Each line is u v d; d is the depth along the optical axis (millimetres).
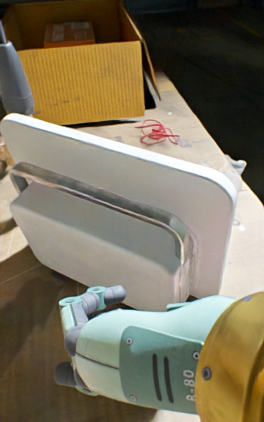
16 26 861
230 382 102
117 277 326
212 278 335
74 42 786
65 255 351
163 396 140
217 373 106
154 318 151
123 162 276
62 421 294
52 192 334
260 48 3385
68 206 320
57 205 322
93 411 300
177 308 159
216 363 108
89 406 303
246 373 100
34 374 324
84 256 329
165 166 256
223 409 102
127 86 650
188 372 133
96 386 161
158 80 833
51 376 322
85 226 302
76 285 398
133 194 300
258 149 2054
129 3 4377
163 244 282
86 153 291
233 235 449
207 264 321
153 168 263
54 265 390
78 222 306
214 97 2594
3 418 297
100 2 895
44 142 311
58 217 312
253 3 4489
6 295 390
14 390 314
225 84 2766
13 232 464
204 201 261
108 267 319
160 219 259
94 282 366
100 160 289
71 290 393
